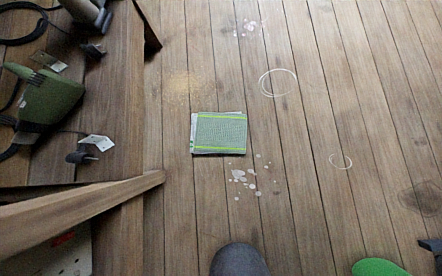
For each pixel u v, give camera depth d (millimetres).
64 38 395
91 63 381
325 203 528
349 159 555
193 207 526
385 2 682
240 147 547
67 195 219
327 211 523
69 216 206
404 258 497
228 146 548
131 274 335
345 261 495
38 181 329
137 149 403
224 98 600
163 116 587
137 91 430
